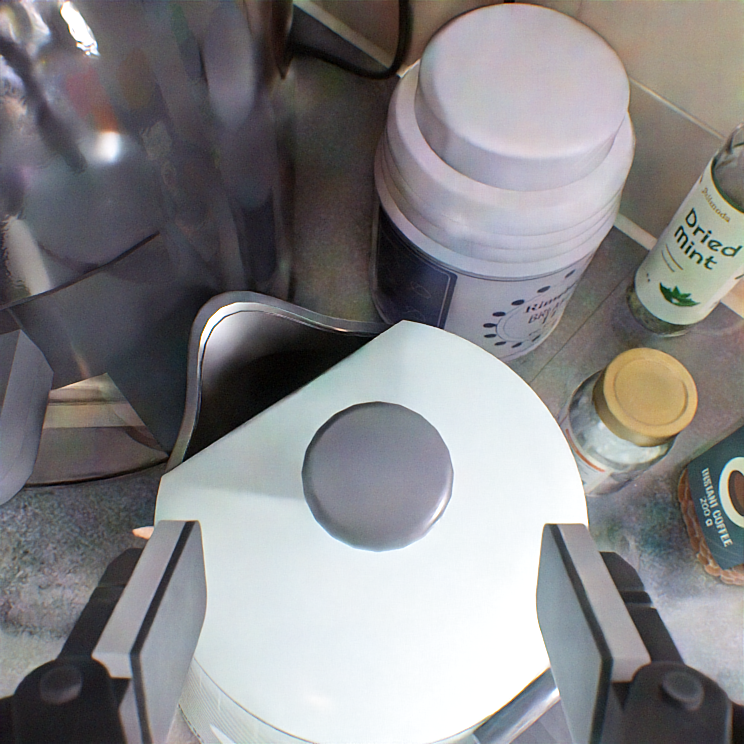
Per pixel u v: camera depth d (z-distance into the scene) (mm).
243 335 234
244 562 178
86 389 322
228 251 235
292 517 180
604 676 100
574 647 112
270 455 190
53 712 88
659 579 391
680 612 384
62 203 172
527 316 390
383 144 351
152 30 165
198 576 133
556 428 203
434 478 159
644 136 426
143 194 186
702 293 398
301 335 234
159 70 171
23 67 147
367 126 516
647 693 92
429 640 172
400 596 174
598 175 320
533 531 184
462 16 325
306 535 178
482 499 184
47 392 215
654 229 471
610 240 481
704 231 362
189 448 207
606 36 396
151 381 251
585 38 321
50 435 335
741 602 387
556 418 401
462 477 186
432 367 202
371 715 168
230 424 303
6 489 198
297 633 172
